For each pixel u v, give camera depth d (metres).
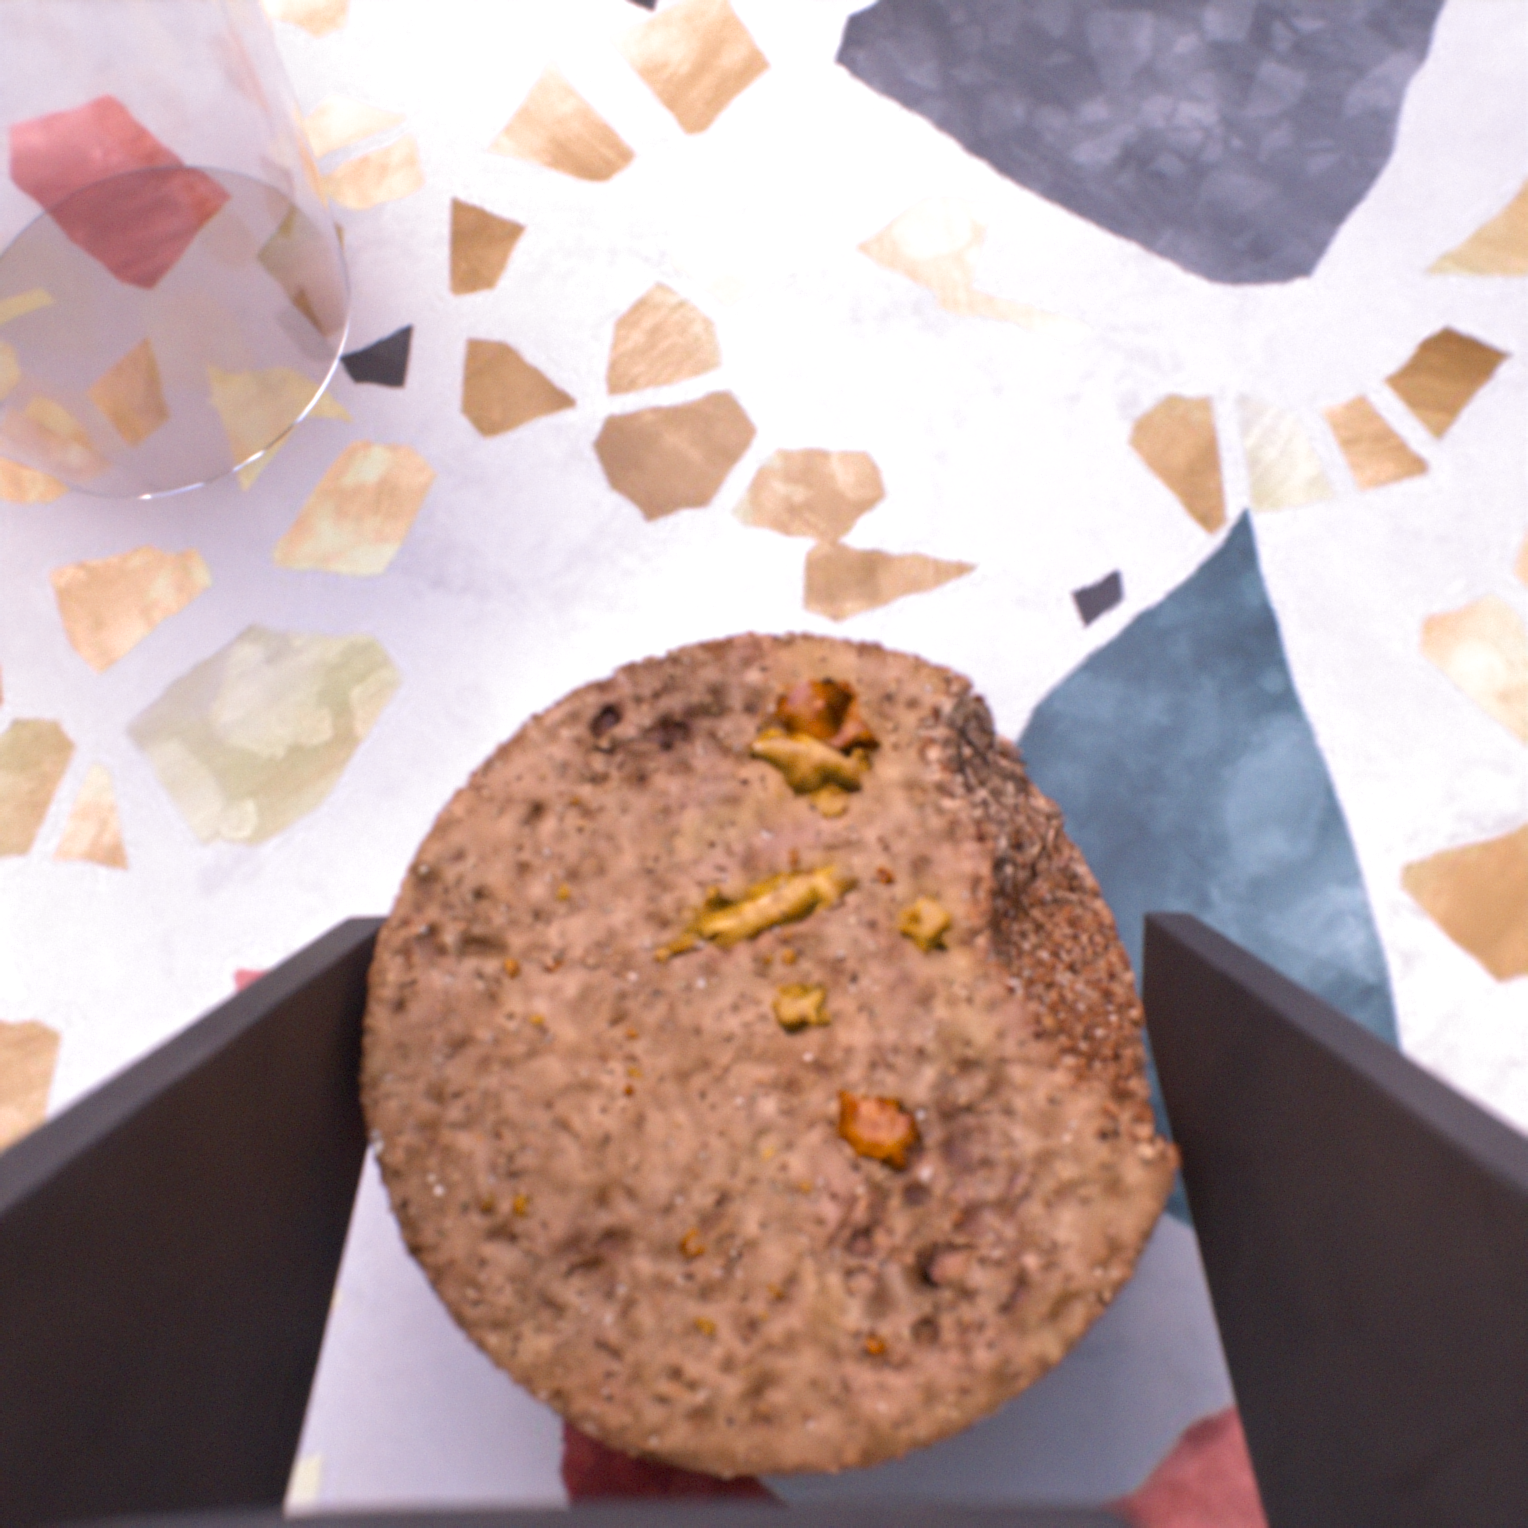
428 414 0.167
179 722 0.158
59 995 0.149
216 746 0.156
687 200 0.173
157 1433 0.073
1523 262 0.157
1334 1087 0.078
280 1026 0.090
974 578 0.153
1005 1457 0.126
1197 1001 0.103
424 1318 0.135
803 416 0.161
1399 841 0.139
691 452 0.162
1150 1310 0.128
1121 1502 0.124
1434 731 0.142
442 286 0.173
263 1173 0.087
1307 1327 0.083
